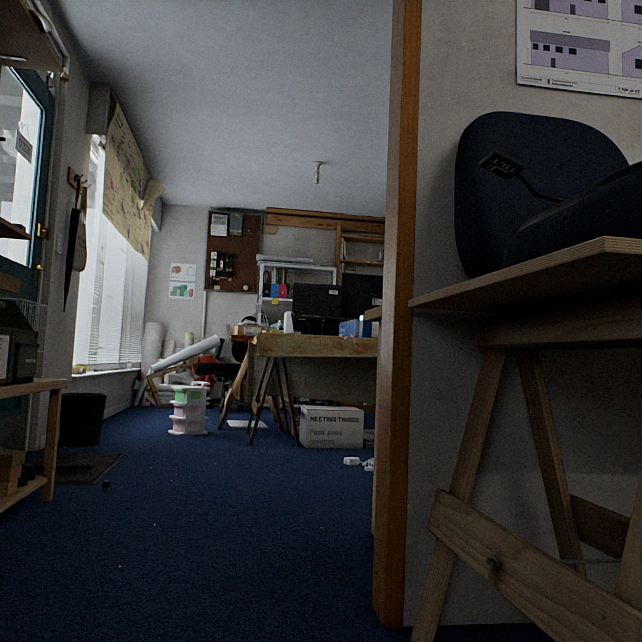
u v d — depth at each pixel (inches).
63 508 78.88
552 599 28.74
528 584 30.98
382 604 48.06
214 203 259.84
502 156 36.49
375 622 48.31
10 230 79.55
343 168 205.35
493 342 44.45
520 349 46.88
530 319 39.83
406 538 48.40
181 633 44.90
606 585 51.04
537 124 48.98
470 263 44.58
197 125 172.86
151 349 248.47
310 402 266.05
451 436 49.79
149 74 142.66
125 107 162.45
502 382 50.97
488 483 49.99
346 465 121.62
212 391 259.57
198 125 172.83
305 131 173.76
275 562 61.54
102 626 45.47
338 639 45.06
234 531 71.89
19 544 63.62
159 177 225.28
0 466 70.25
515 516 50.16
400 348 49.51
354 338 146.59
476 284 34.81
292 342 143.87
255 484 99.31
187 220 263.96
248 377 171.21
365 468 116.67
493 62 53.41
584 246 24.16
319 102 153.90
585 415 52.04
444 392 50.00
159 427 171.11
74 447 129.03
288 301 266.07
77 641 42.94
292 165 204.58
